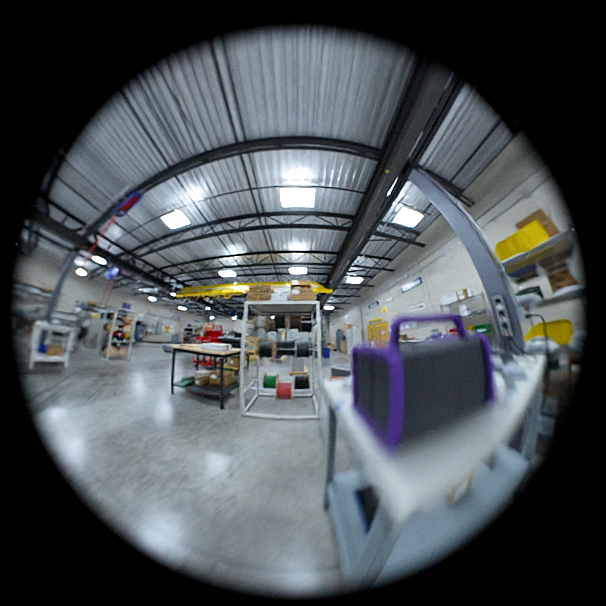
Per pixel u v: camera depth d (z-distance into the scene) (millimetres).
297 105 585
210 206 1936
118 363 1527
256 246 3568
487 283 398
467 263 1375
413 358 154
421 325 2728
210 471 429
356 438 170
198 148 891
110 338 1468
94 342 1679
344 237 3151
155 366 2212
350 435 186
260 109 600
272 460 635
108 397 570
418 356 154
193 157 978
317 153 1238
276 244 3539
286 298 1702
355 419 233
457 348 146
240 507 251
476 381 118
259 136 939
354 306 7501
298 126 854
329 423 439
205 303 6903
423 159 899
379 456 117
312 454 707
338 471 520
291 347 1842
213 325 3750
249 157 1201
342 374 2193
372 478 89
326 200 2129
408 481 62
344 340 8274
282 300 1696
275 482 447
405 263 3237
